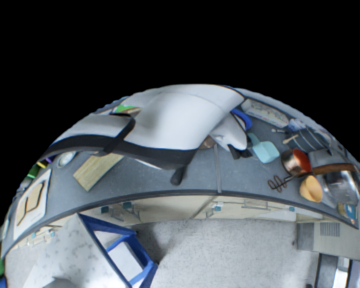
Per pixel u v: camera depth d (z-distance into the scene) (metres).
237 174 0.406
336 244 1.008
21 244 0.411
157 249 1.288
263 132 0.347
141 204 0.553
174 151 0.113
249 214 0.963
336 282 2.007
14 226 0.229
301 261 1.662
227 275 1.506
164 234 1.258
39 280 0.339
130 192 0.366
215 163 0.381
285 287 1.727
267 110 0.219
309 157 0.390
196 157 0.365
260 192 0.440
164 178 0.373
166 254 1.319
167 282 1.404
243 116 0.297
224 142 0.208
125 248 0.939
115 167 0.324
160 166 0.131
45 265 0.334
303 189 0.412
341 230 0.905
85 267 0.376
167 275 1.383
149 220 0.988
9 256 0.765
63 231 0.323
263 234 1.441
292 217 1.309
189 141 0.108
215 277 1.487
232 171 0.400
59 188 0.287
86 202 0.340
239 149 0.252
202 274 1.449
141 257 1.076
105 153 0.066
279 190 0.448
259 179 0.422
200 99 0.052
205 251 1.383
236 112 0.285
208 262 1.423
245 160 0.390
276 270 1.616
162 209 0.704
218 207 0.675
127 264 0.976
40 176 0.209
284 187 0.444
